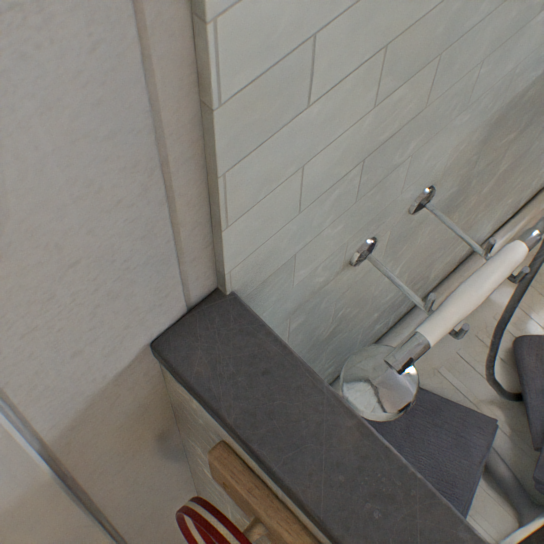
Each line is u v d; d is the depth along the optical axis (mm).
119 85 465
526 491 1428
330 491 703
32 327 582
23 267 522
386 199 913
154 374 816
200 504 819
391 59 667
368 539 689
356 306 1152
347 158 747
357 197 840
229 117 548
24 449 665
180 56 487
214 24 465
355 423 725
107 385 750
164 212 603
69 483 859
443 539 690
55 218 510
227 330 756
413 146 854
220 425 741
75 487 888
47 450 764
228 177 606
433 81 767
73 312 610
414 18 645
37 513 790
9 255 502
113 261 600
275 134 613
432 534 691
